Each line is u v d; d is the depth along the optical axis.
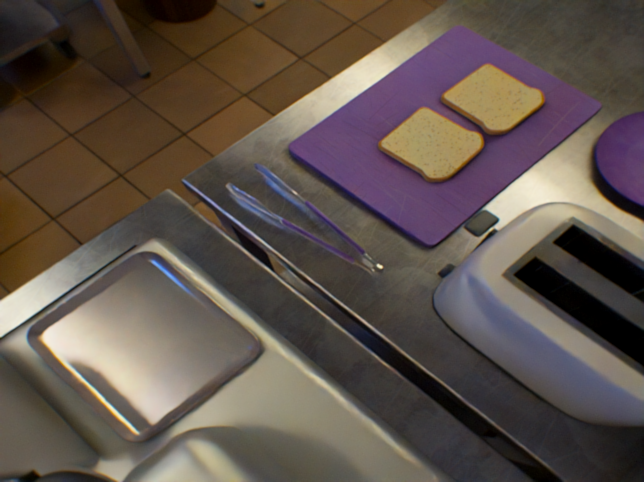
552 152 0.807
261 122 1.894
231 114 1.910
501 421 0.669
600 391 0.526
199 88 1.955
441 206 0.763
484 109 0.807
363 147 0.802
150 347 0.603
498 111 0.805
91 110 1.934
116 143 1.879
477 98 0.815
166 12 2.008
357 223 0.773
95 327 0.613
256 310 0.730
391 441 0.564
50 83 1.985
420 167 0.774
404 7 2.068
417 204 0.765
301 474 0.553
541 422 0.667
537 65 0.866
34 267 1.716
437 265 0.746
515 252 0.552
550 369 0.567
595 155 0.782
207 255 0.761
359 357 0.703
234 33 2.046
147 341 0.606
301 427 0.570
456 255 0.751
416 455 0.562
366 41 2.013
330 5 2.083
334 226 0.747
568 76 0.857
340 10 2.072
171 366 0.595
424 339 0.709
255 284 0.744
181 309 0.618
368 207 0.778
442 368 0.695
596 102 0.820
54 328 0.614
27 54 2.036
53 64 2.014
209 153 1.856
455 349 0.703
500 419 0.670
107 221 1.769
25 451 0.446
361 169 0.788
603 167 0.776
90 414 0.581
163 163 1.844
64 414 0.582
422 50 0.865
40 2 1.847
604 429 0.662
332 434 0.567
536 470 0.770
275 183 0.799
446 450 0.658
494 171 0.781
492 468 0.649
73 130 1.905
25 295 0.747
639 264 0.542
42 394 0.590
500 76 0.828
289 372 0.591
